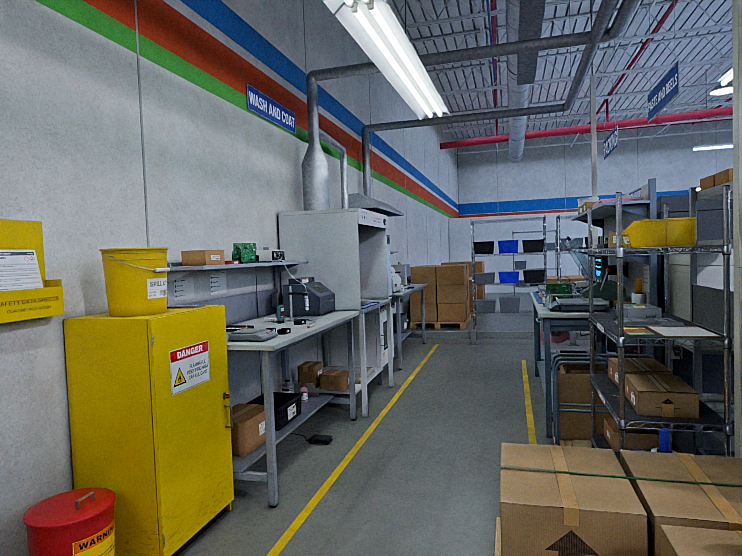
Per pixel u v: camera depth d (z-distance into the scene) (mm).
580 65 4639
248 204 3906
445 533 2443
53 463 2207
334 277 4251
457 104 14560
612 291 3926
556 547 1704
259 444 3128
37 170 2166
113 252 2232
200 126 3321
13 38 2074
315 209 4670
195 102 3274
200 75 3332
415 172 10894
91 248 2435
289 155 4658
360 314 4207
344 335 5357
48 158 2219
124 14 2680
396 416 4234
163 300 2365
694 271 2929
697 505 1674
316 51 5383
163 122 2965
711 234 3503
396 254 8908
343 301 4241
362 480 3052
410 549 2321
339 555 2295
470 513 2622
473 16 7854
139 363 2164
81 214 2383
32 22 2159
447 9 8848
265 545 2396
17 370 2057
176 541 2267
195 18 3295
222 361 2659
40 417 2152
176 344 2300
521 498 1765
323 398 4135
